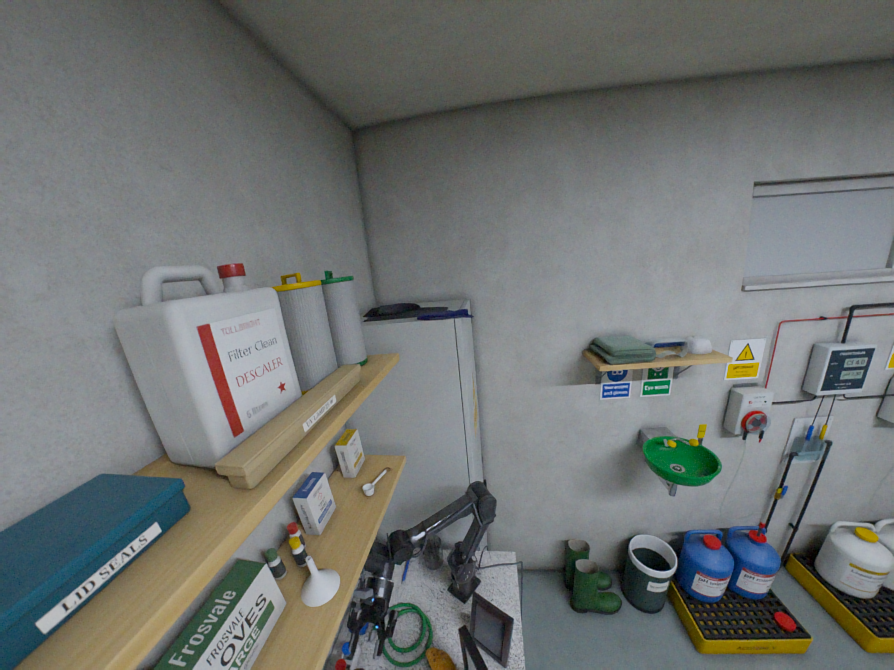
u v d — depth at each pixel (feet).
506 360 4.453
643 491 4.767
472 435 3.266
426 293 4.341
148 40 1.277
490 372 4.546
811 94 2.865
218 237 1.743
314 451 1.346
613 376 4.260
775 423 4.070
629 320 4.004
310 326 1.887
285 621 1.520
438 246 4.120
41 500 0.884
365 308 4.086
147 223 1.313
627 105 3.242
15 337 0.857
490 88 3.144
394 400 3.079
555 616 4.741
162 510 0.847
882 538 3.837
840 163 3.007
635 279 3.834
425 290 4.330
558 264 3.946
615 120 3.315
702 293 3.733
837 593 4.144
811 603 4.120
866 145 2.903
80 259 1.046
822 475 4.185
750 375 3.922
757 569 3.914
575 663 4.028
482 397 4.686
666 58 2.687
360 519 2.275
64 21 0.961
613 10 2.086
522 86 3.140
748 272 3.772
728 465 4.393
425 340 2.838
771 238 3.595
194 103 1.548
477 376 4.596
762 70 2.866
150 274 1.013
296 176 2.576
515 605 2.757
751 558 3.995
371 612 2.205
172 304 0.963
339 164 3.430
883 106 2.763
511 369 4.482
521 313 4.219
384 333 2.879
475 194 3.843
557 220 3.782
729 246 3.506
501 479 5.097
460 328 2.759
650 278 3.797
